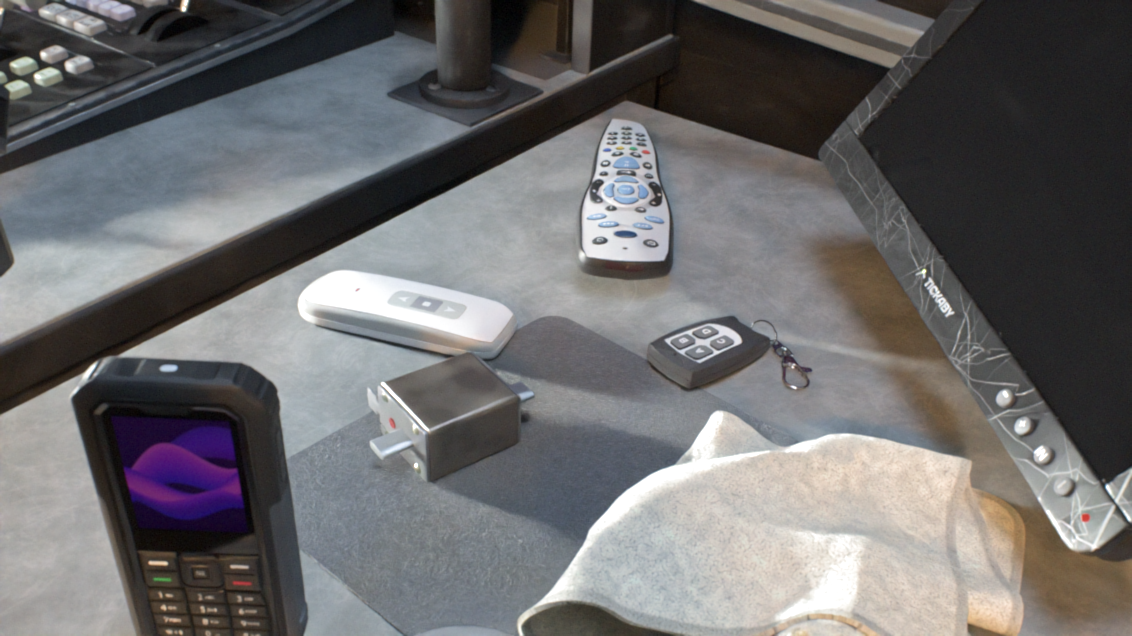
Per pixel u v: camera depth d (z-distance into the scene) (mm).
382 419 516
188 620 403
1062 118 508
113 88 780
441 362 522
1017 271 495
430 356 580
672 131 830
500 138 851
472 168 837
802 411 551
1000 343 485
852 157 621
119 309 626
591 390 556
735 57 1027
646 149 739
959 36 589
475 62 838
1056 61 524
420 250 671
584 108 929
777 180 766
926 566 436
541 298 631
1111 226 463
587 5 887
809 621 388
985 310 501
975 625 435
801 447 479
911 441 535
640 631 422
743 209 729
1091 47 509
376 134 807
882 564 421
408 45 960
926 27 668
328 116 830
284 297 622
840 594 403
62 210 696
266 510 371
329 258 659
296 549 395
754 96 1032
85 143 777
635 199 673
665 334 604
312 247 731
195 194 720
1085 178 484
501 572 452
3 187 719
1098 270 460
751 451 494
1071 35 523
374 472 500
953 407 558
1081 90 505
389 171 766
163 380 344
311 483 493
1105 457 424
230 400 345
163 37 844
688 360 557
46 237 668
